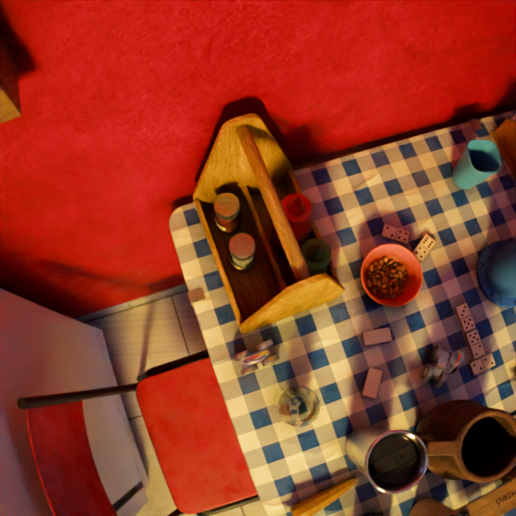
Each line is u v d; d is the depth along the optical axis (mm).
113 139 606
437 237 833
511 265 716
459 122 942
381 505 702
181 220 829
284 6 472
